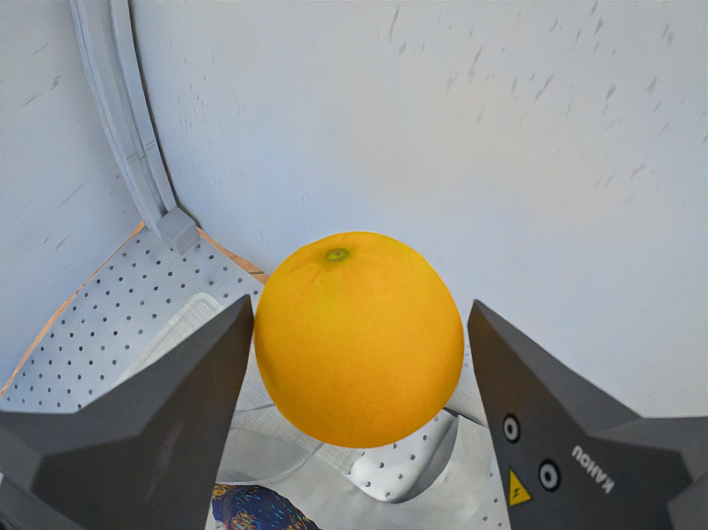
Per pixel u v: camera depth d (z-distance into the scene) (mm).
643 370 152
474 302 96
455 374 86
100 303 341
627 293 127
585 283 141
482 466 300
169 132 284
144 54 214
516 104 115
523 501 59
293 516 253
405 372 74
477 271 195
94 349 313
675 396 139
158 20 175
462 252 194
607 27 69
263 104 197
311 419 79
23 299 256
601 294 138
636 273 117
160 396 53
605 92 87
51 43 148
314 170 209
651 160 87
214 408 72
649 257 108
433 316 80
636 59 69
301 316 77
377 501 294
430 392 79
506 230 162
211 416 70
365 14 115
